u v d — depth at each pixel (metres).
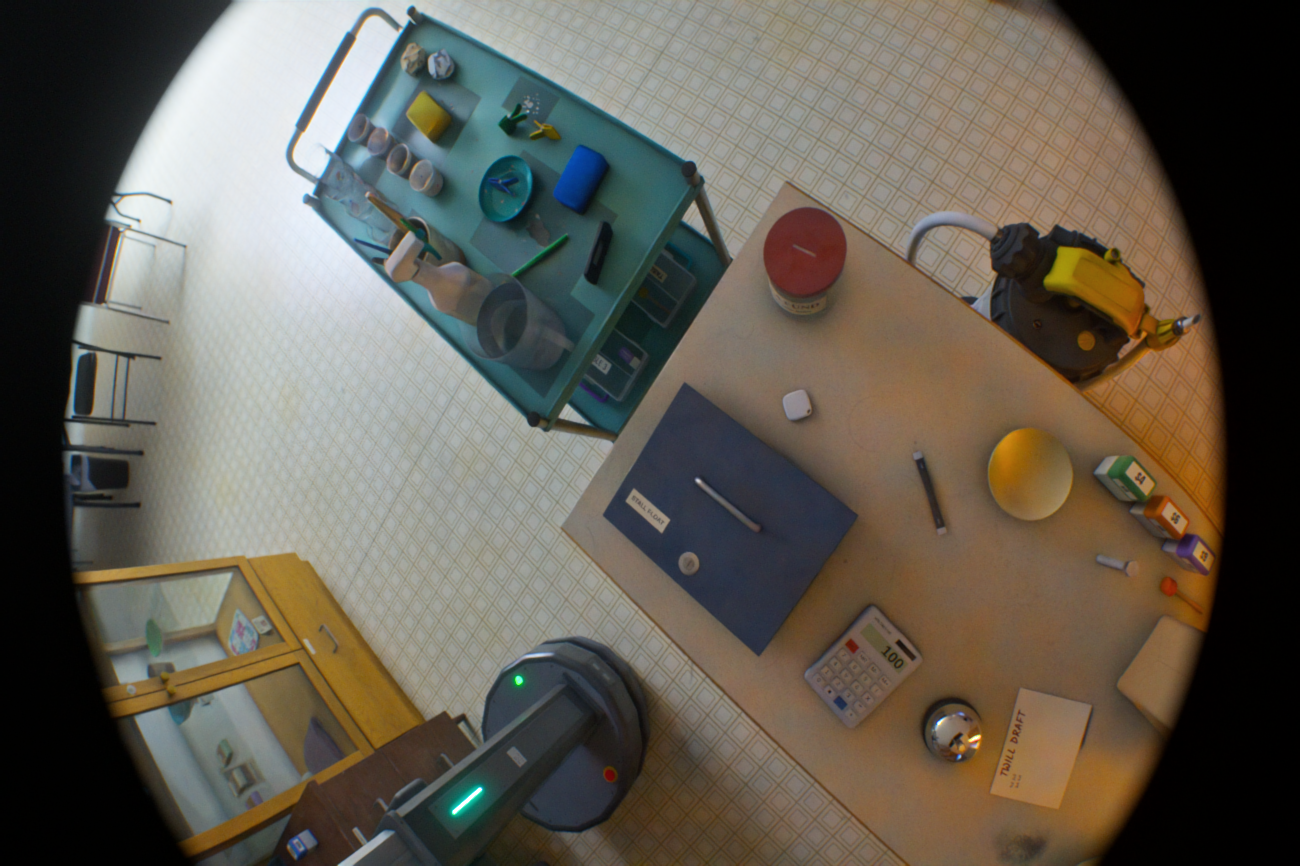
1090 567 0.633
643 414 0.846
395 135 1.085
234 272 2.590
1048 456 0.651
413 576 2.101
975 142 1.470
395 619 2.128
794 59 1.657
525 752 1.225
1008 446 0.665
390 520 2.148
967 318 0.695
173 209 2.897
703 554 0.712
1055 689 0.641
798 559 0.671
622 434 0.857
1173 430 1.270
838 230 0.629
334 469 2.267
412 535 2.107
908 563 0.712
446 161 1.033
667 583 0.825
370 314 2.223
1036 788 0.640
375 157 1.103
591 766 1.556
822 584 0.749
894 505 0.721
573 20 1.941
